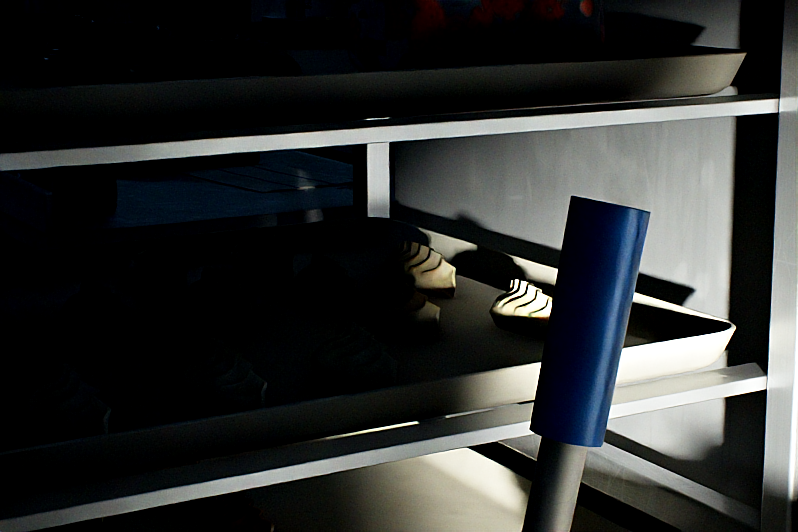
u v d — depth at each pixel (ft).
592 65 2.767
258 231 3.855
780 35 3.174
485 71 2.655
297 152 10.448
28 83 3.089
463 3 3.068
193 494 2.436
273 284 3.770
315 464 2.541
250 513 3.511
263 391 2.677
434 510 3.779
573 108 2.756
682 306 3.241
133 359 3.100
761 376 3.027
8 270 3.785
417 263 3.650
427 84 2.607
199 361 2.747
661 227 3.556
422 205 4.464
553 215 3.915
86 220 7.935
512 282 3.356
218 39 2.627
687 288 3.498
